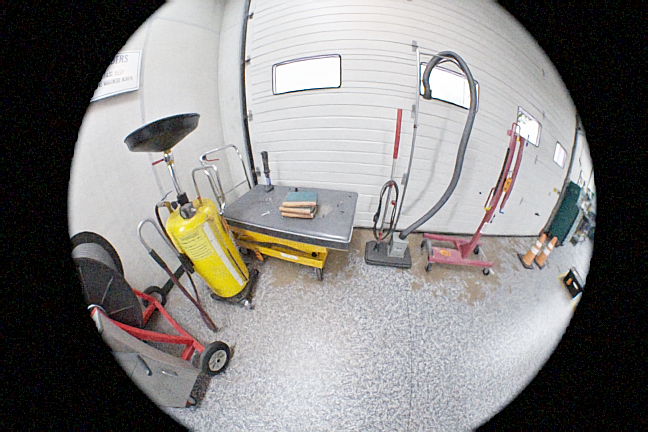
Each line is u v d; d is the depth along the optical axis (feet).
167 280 2.442
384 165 4.057
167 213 2.683
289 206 2.814
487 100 2.164
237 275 2.604
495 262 3.216
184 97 2.343
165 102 1.808
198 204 1.946
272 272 3.689
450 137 3.160
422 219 3.279
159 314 1.688
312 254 3.317
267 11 1.733
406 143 3.587
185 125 1.192
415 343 1.993
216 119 3.914
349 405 1.087
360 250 4.431
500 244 3.853
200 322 2.063
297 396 1.221
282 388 1.324
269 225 2.767
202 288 2.870
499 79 1.577
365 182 4.425
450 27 1.285
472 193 3.781
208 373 0.955
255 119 3.878
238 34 2.266
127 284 0.612
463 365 1.191
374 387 1.360
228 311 2.529
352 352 2.030
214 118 3.810
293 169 4.607
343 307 2.915
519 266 2.654
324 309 2.875
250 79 3.160
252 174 4.802
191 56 1.768
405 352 1.875
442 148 3.389
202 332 1.875
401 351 1.912
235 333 2.119
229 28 2.037
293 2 1.577
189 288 2.741
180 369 0.612
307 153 4.259
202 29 1.385
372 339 2.233
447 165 3.592
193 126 1.378
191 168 3.401
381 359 1.841
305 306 2.924
